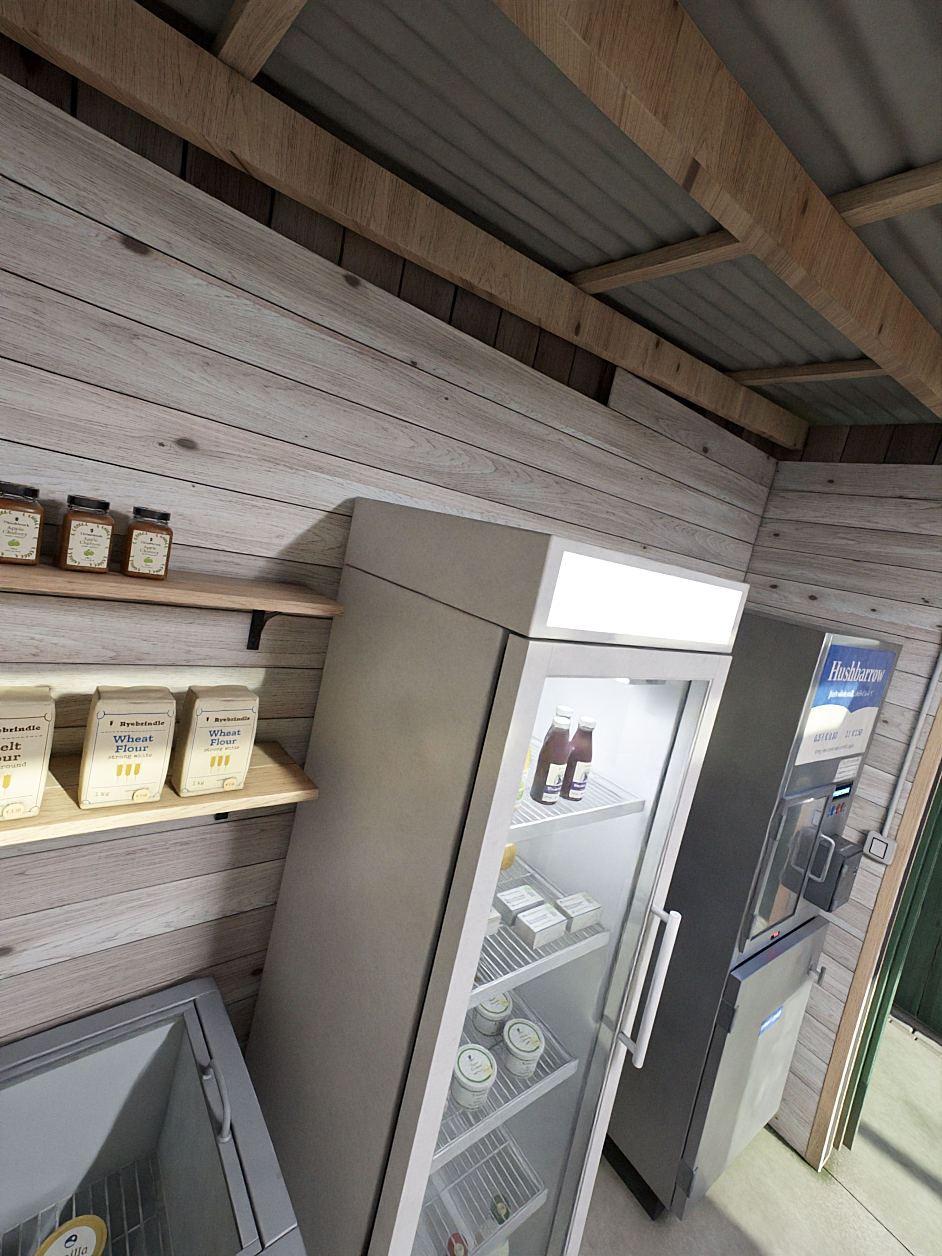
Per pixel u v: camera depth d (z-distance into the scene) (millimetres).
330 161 1076
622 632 961
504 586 873
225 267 1047
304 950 1254
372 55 946
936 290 1337
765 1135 2232
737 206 864
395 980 996
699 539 2212
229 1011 1412
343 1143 1068
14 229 881
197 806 998
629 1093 1926
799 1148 2203
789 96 884
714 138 796
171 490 1072
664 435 1933
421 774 992
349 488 1283
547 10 610
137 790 955
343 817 1181
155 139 1018
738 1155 2132
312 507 1242
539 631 835
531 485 1616
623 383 1749
